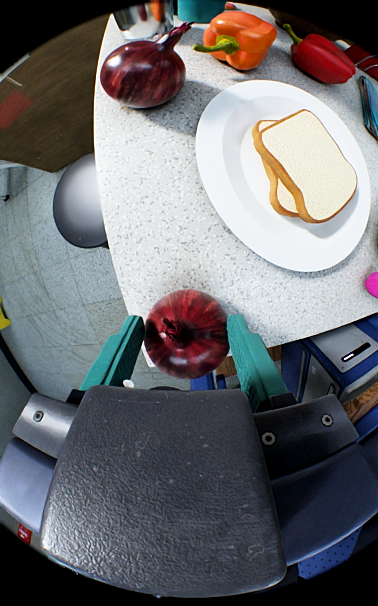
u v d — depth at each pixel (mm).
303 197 115
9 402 844
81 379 1198
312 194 113
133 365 95
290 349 460
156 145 116
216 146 109
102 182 125
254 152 121
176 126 109
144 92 62
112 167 120
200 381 337
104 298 937
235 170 124
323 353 307
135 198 135
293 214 132
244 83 75
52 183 637
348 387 209
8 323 926
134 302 173
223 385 911
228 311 183
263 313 187
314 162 101
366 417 167
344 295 187
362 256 166
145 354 200
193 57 63
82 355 1095
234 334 102
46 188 640
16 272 806
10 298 872
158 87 61
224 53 51
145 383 1217
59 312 951
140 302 173
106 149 111
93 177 339
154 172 127
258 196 139
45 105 149
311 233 150
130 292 169
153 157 121
